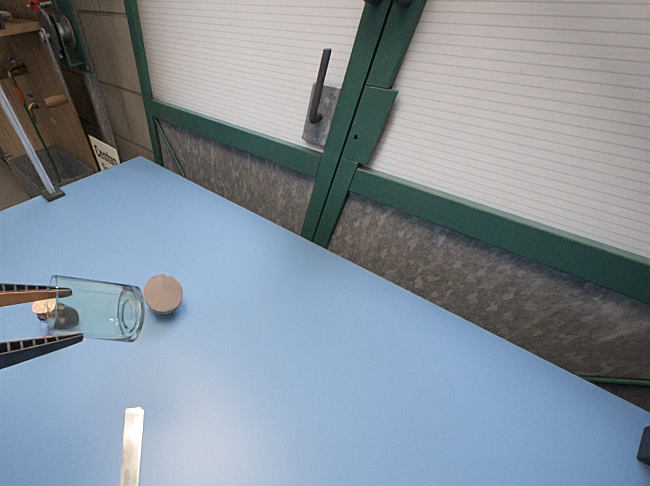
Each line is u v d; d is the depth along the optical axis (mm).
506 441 384
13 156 2104
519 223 451
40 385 475
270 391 446
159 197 825
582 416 398
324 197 678
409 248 615
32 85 1413
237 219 736
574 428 389
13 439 422
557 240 430
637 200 368
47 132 1980
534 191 431
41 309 472
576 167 388
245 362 480
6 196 2623
